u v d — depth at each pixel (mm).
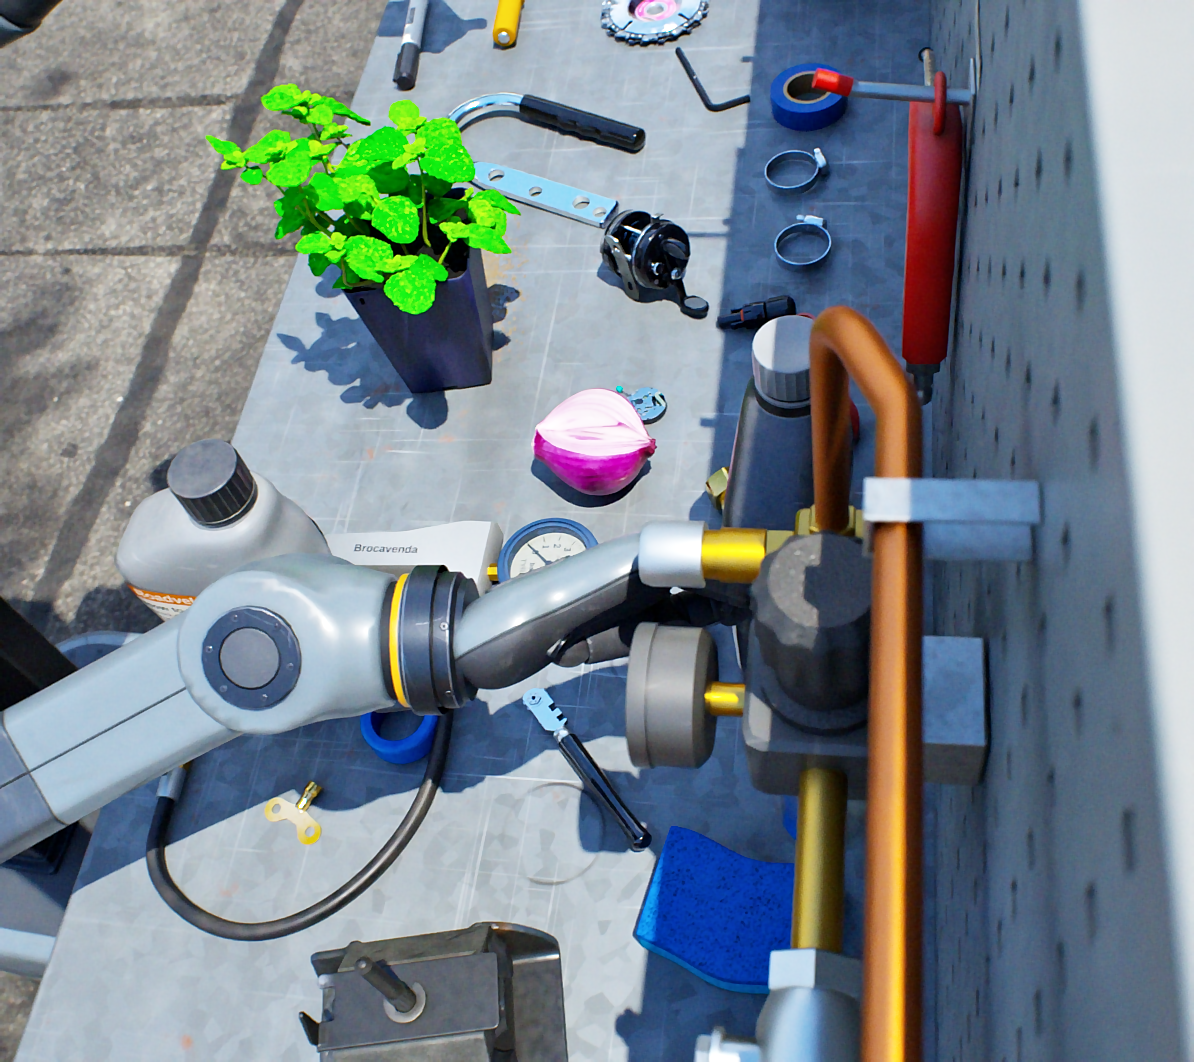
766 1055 376
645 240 931
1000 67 435
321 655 530
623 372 939
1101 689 221
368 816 780
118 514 2092
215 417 2174
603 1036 686
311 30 2755
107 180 2585
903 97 556
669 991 693
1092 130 223
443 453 926
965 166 573
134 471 2138
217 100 2669
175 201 2510
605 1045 683
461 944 670
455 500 901
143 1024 733
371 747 785
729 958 671
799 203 1003
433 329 890
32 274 2467
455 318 880
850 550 379
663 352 943
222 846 785
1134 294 199
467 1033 636
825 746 414
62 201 2573
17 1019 1649
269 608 533
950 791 594
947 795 614
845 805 422
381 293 853
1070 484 261
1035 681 308
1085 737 236
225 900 766
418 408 954
